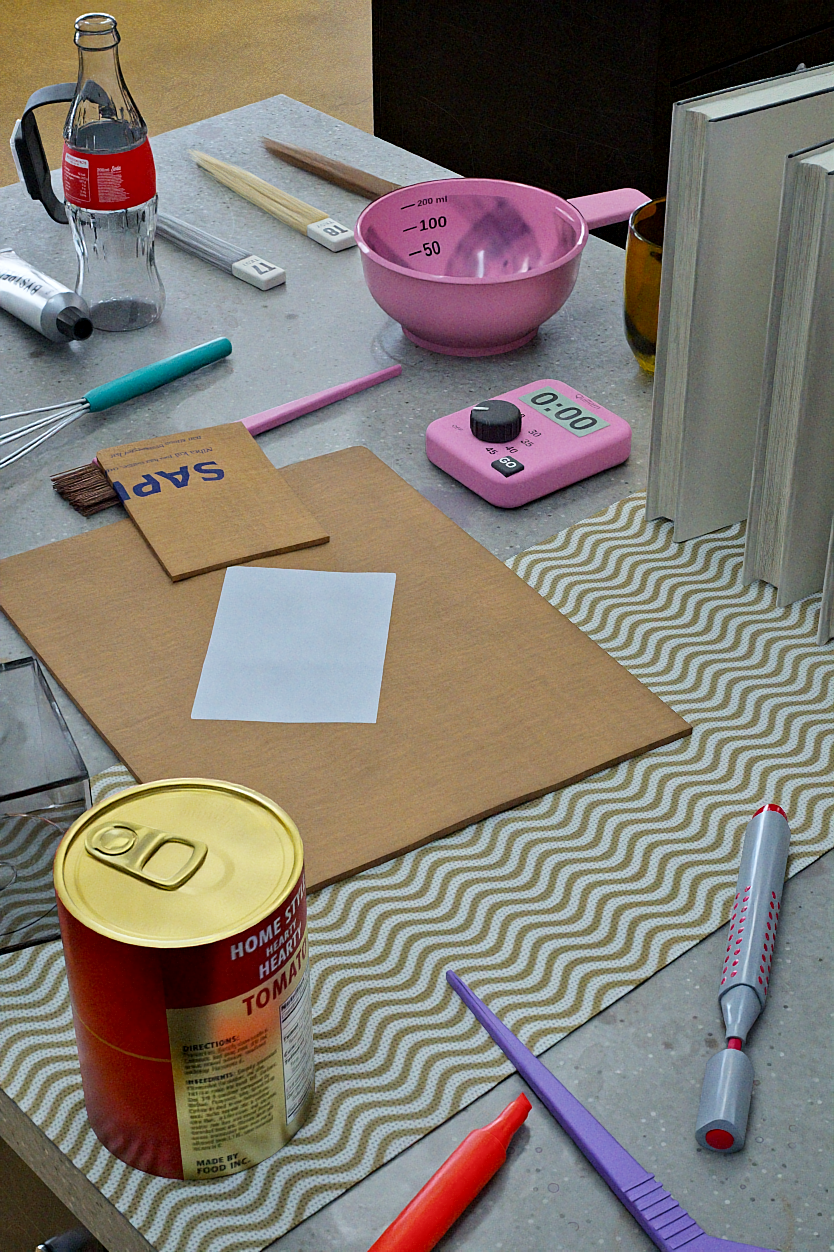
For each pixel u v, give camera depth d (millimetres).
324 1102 748
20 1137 761
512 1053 759
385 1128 739
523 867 846
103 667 949
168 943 657
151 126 3709
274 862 690
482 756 893
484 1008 776
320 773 887
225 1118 705
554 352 1190
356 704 921
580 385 1160
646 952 807
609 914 824
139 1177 722
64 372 1175
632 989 794
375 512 1049
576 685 933
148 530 1029
